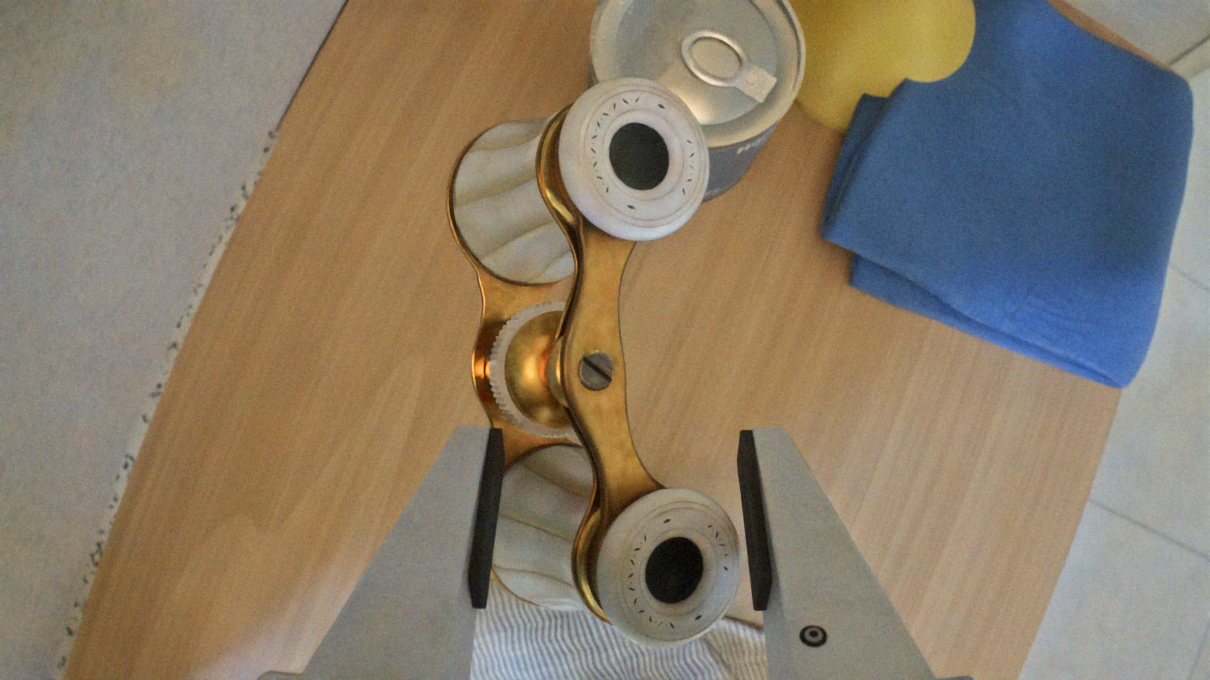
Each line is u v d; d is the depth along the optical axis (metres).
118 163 0.267
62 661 0.343
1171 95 0.372
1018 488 0.376
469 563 0.133
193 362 0.364
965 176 0.368
